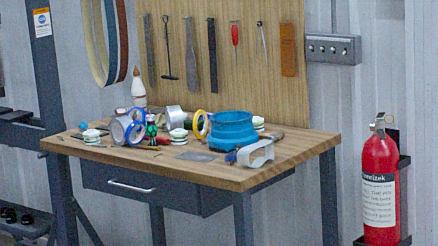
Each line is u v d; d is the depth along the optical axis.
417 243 3.229
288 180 3.559
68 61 4.246
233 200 2.937
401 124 3.159
